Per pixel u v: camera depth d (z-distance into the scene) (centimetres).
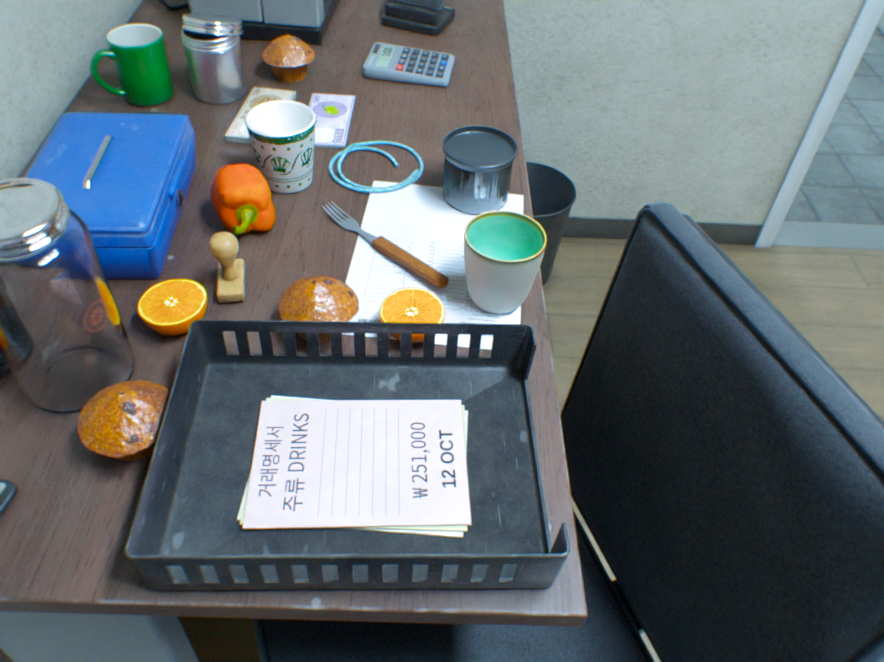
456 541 64.3
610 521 87.8
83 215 80.7
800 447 58.0
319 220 95.5
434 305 80.9
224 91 113.2
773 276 206.0
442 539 64.4
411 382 76.7
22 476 67.2
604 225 210.7
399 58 124.6
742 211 207.3
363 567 62.2
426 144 109.4
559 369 177.7
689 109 185.0
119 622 71.9
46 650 77.2
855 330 192.4
